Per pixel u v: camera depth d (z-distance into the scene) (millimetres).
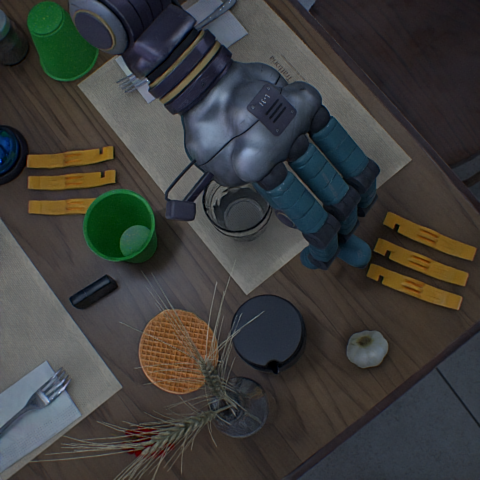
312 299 968
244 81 743
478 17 1339
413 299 955
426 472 1612
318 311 964
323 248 777
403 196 984
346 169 782
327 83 1028
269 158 723
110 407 965
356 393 937
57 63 1031
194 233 1002
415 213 978
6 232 1029
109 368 976
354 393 937
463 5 1347
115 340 983
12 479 957
